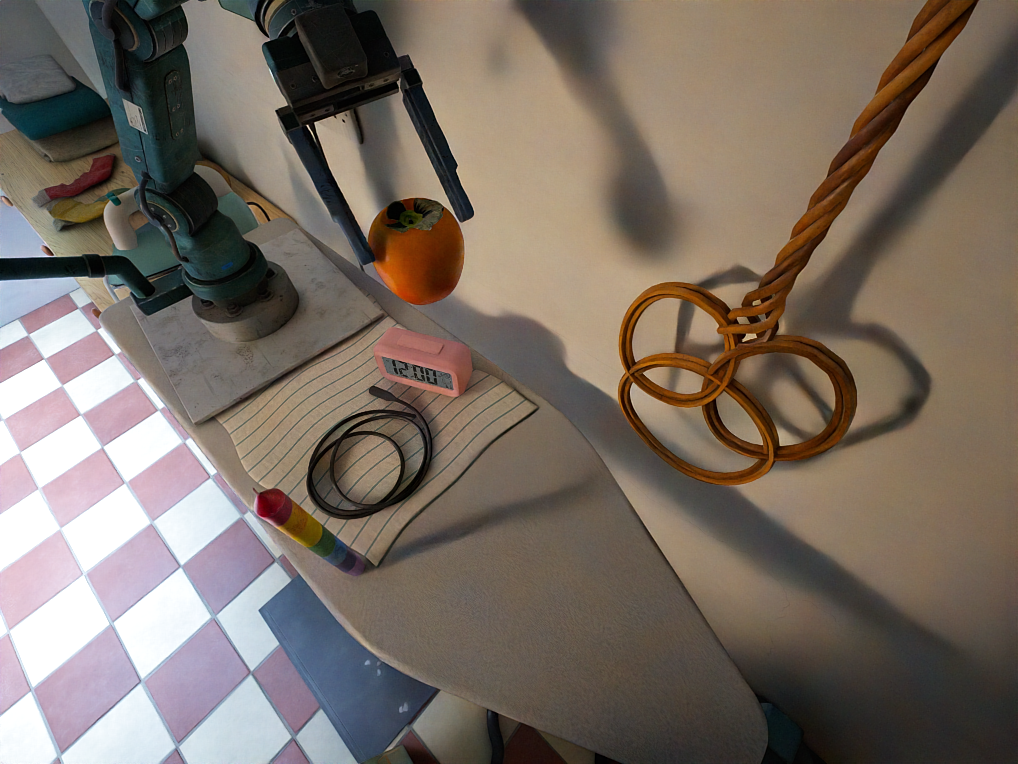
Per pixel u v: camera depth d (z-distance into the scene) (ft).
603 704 1.459
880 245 1.072
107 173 4.118
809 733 3.375
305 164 1.021
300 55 0.966
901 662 2.046
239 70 2.747
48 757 3.620
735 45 1.014
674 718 1.435
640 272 1.625
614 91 1.268
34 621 4.198
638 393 2.095
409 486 1.880
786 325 1.369
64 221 3.689
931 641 1.821
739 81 1.053
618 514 1.820
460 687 1.494
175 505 4.837
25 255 6.205
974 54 0.791
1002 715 1.817
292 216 3.814
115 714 3.779
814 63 0.943
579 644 1.558
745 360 1.556
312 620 4.160
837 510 1.711
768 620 2.662
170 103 1.518
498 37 1.406
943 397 1.192
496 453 1.986
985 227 0.925
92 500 4.880
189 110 1.637
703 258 1.416
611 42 1.190
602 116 1.340
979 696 1.837
